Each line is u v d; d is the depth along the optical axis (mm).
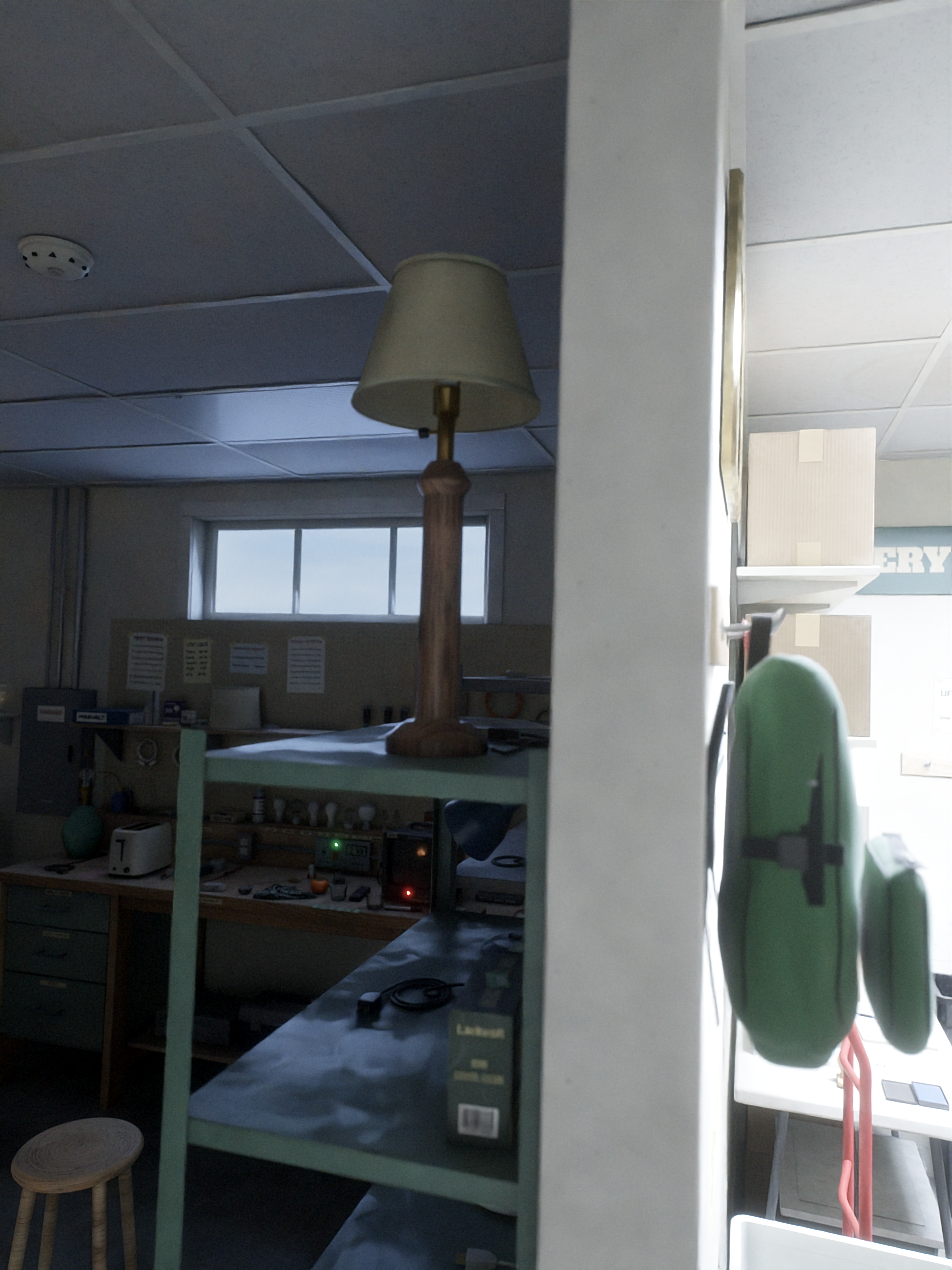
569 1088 826
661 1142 800
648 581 824
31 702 4474
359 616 4200
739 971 854
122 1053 3694
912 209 1608
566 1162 824
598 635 835
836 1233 2434
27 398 2986
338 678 4068
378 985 1418
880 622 3454
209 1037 3699
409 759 1044
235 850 4041
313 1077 1106
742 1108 3527
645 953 811
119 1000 3667
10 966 3783
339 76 1287
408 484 4048
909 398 2683
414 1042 1212
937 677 3388
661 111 839
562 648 845
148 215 1707
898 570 3426
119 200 1655
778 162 1469
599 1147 816
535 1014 894
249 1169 3228
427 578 1123
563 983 831
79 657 4494
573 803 836
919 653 3410
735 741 886
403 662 3979
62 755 4408
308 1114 1018
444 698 1113
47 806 4420
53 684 4566
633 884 817
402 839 3451
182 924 1015
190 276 1973
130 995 3793
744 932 848
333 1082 1094
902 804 3406
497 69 1262
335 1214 2984
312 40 1215
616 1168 811
